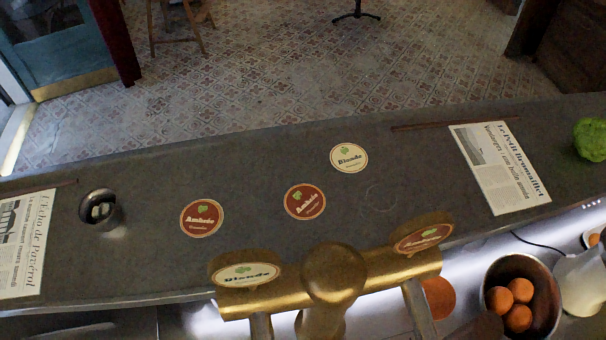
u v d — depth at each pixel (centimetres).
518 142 85.7
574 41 242.9
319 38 310.4
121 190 74.7
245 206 72.9
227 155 81.4
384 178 77.8
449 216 37.8
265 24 326.6
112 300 58.5
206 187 75.7
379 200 74.1
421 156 81.9
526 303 72.2
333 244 45.3
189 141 83.1
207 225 69.0
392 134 86.2
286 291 42.7
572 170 80.0
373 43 307.4
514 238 89.4
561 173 79.3
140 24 336.7
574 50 245.5
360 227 70.1
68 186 75.0
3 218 67.7
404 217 71.6
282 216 71.5
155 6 363.3
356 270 42.5
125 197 73.6
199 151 82.1
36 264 61.2
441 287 79.0
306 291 42.6
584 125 77.9
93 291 59.6
